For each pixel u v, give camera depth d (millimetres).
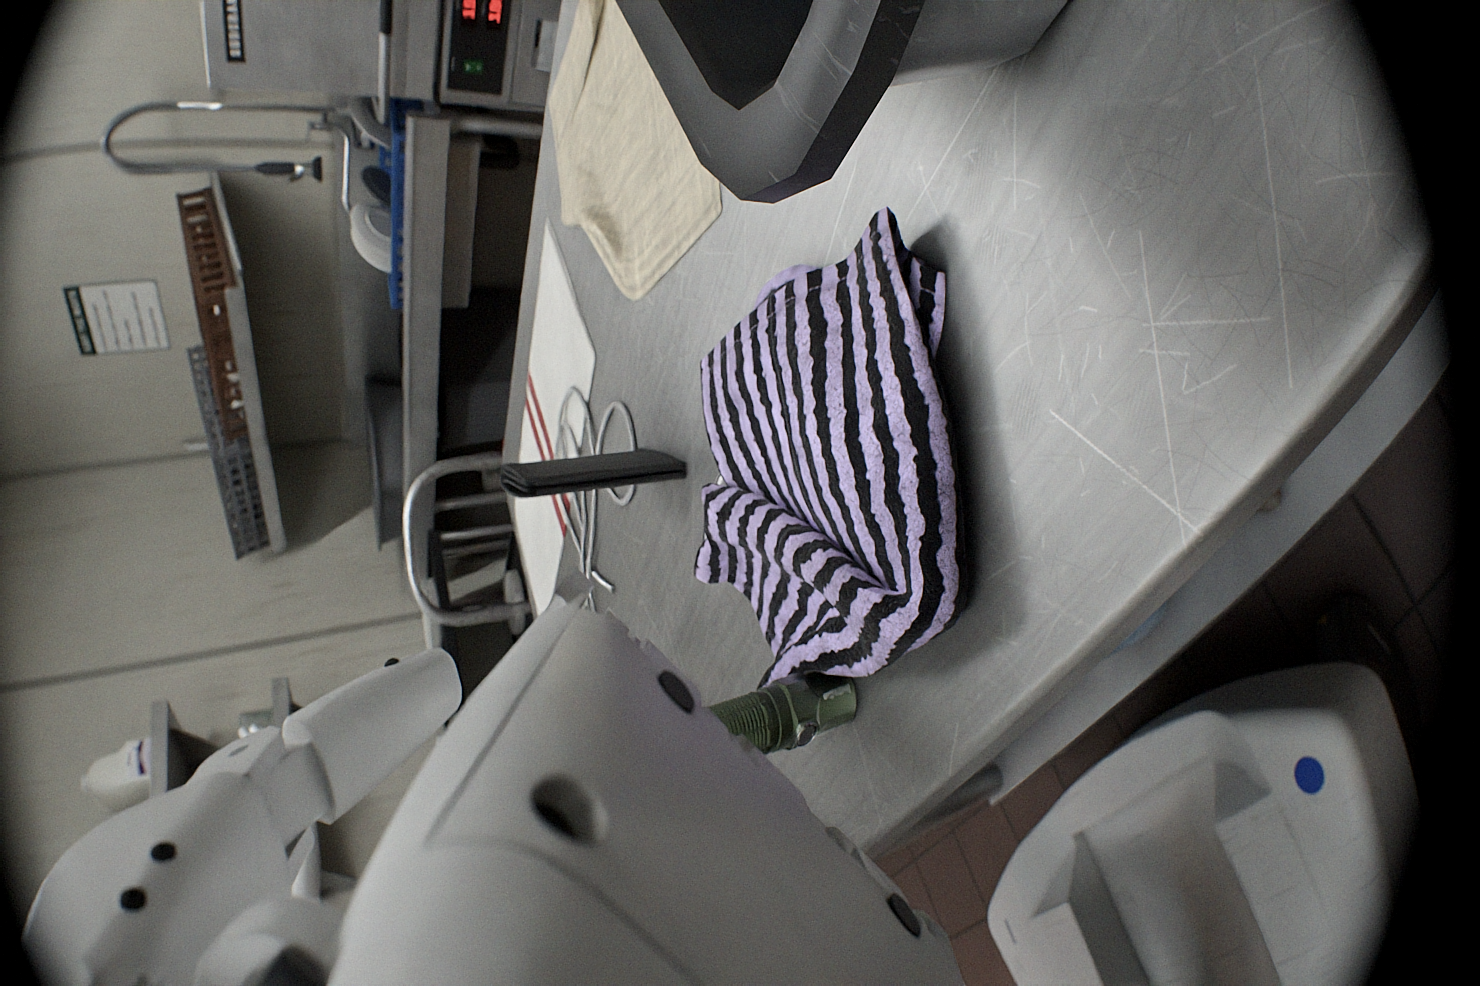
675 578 548
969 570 286
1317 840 548
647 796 59
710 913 53
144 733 2273
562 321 746
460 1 1580
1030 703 265
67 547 2473
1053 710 966
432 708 110
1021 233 250
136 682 2346
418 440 2396
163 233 2245
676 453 528
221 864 63
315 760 93
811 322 317
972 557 285
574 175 645
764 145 186
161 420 2713
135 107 1856
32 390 2330
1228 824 628
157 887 55
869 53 155
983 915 1393
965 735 295
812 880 72
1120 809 814
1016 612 267
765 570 396
